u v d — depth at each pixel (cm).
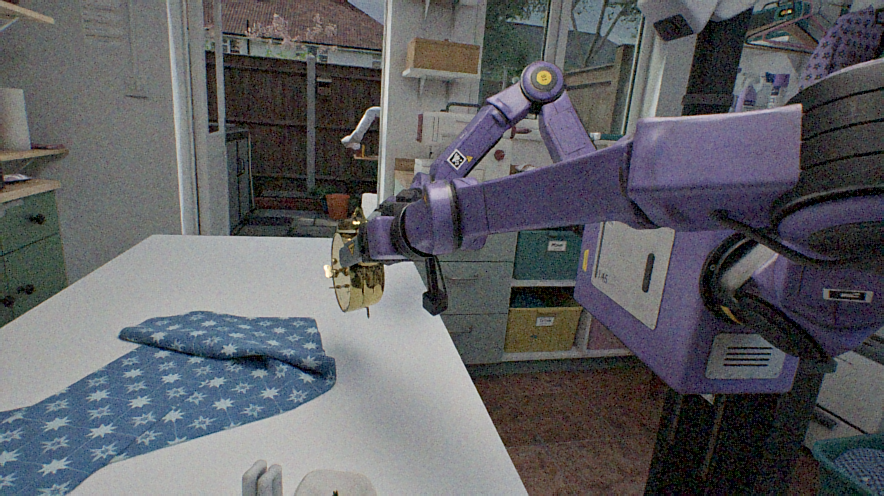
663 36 65.6
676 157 27.8
